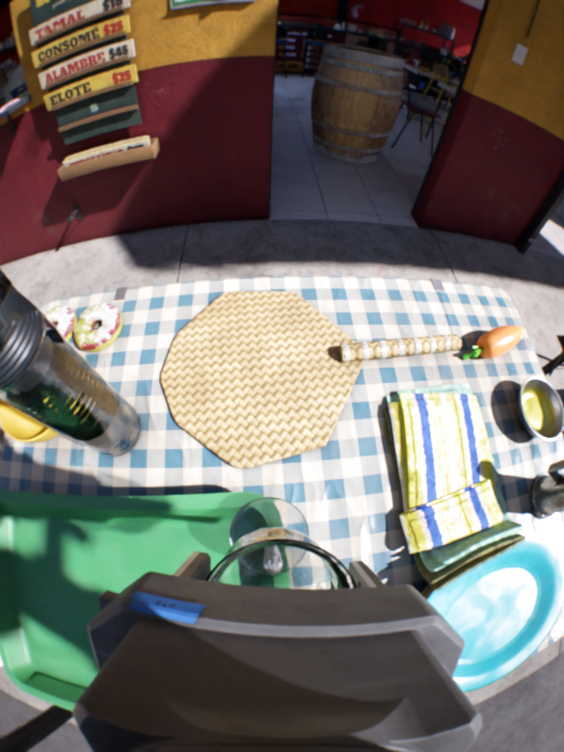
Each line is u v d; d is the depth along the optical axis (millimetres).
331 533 313
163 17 542
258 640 61
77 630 228
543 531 315
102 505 268
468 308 463
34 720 148
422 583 291
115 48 591
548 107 817
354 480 340
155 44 654
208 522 304
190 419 350
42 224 1330
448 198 1534
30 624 214
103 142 1024
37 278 1418
